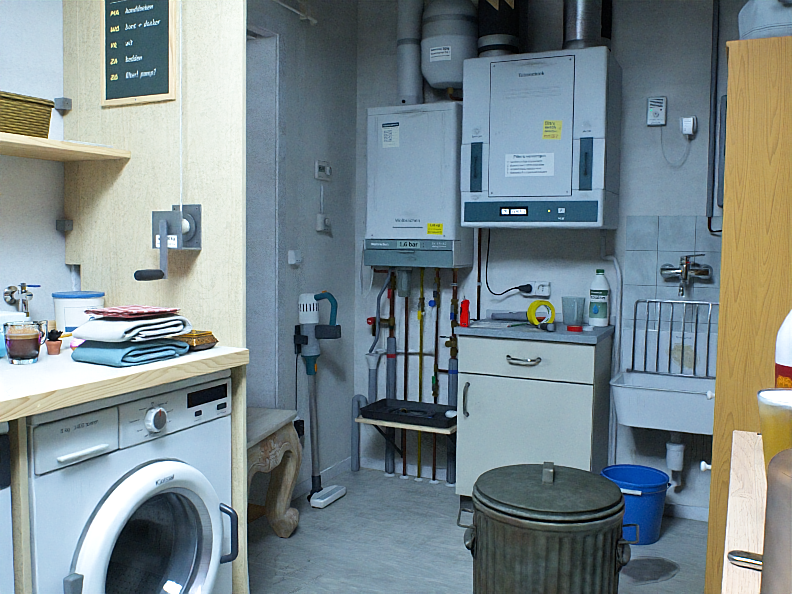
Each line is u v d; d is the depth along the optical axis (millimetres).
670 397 2847
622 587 2522
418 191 3332
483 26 3053
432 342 3532
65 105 2105
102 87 2054
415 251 3352
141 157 2020
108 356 1595
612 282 3248
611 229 3236
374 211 3434
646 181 3160
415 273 3657
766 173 2017
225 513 1816
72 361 1664
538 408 2996
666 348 3152
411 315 3680
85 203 2123
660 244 3147
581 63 2861
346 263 3719
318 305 3314
